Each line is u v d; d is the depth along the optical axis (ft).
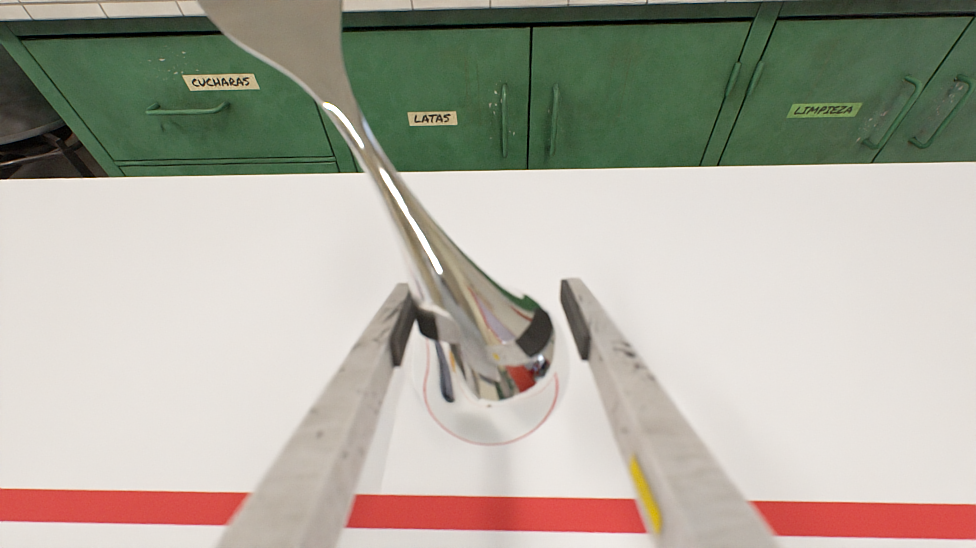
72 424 0.693
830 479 0.604
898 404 0.686
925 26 1.961
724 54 2.050
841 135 2.353
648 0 1.814
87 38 2.009
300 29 0.315
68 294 0.918
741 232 1.023
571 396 0.710
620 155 2.444
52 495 0.611
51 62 2.080
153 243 1.045
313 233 1.060
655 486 0.191
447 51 2.041
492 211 1.113
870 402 0.689
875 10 1.914
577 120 2.292
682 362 0.754
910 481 0.599
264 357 0.783
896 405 0.684
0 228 1.107
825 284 0.888
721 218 1.067
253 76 2.120
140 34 2.592
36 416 0.705
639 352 0.772
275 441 0.664
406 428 0.675
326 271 0.954
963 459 0.620
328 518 0.188
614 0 1.814
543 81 2.145
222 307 0.879
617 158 2.458
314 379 0.746
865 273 0.910
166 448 0.659
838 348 0.769
